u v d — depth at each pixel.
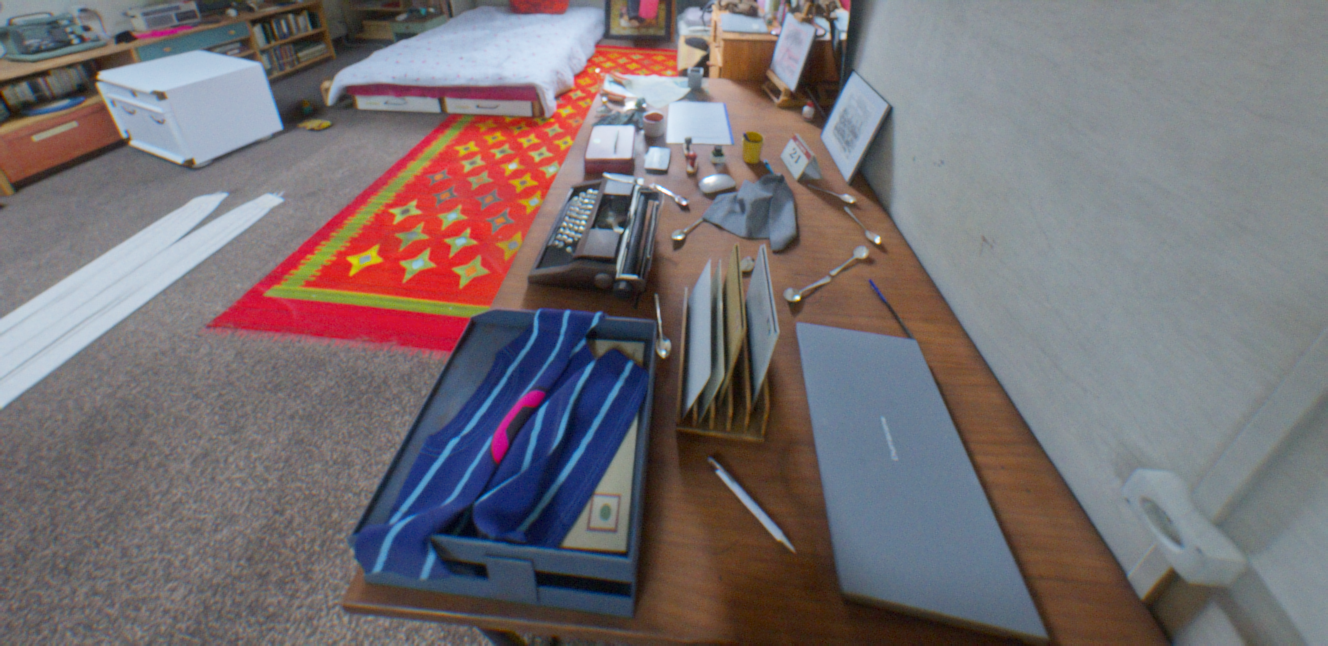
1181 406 0.464
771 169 1.277
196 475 1.013
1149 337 0.498
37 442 1.070
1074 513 0.555
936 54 0.940
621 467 0.523
